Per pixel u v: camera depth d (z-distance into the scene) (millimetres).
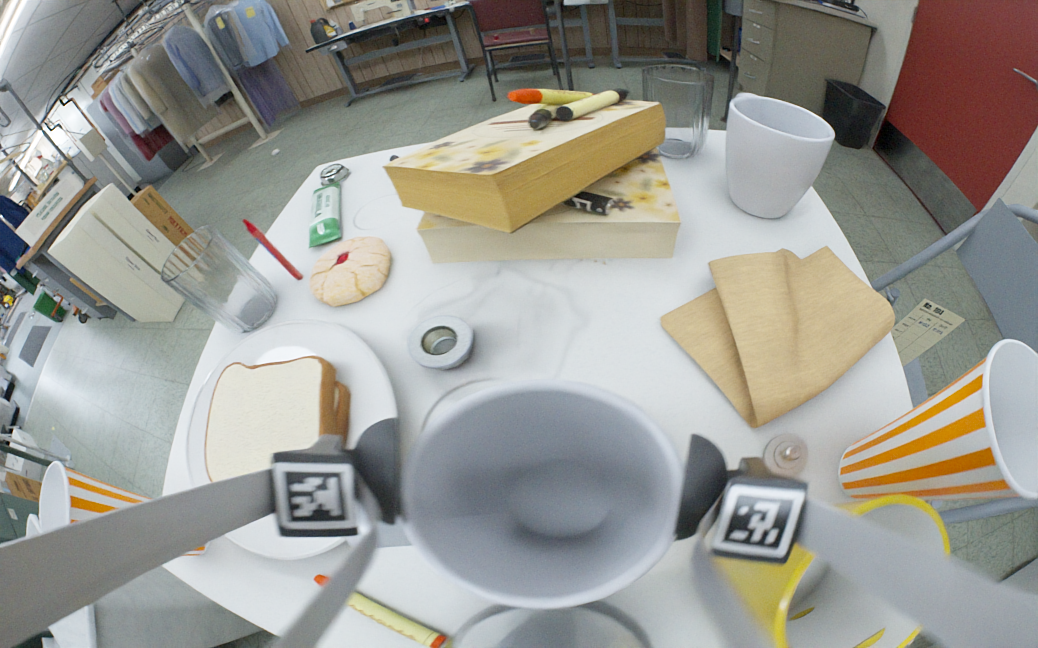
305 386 213
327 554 175
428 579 164
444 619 147
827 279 227
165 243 1348
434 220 269
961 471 65
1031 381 60
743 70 1758
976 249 269
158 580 406
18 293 3935
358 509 108
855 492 140
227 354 254
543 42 1794
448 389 235
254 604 148
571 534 167
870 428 169
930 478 82
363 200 373
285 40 2002
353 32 1961
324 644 133
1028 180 459
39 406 1323
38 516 338
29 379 1595
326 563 171
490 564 112
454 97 2286
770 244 264
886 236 1106
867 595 79
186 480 210
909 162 1183
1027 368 62
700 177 320
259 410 208
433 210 238
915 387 409
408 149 426
